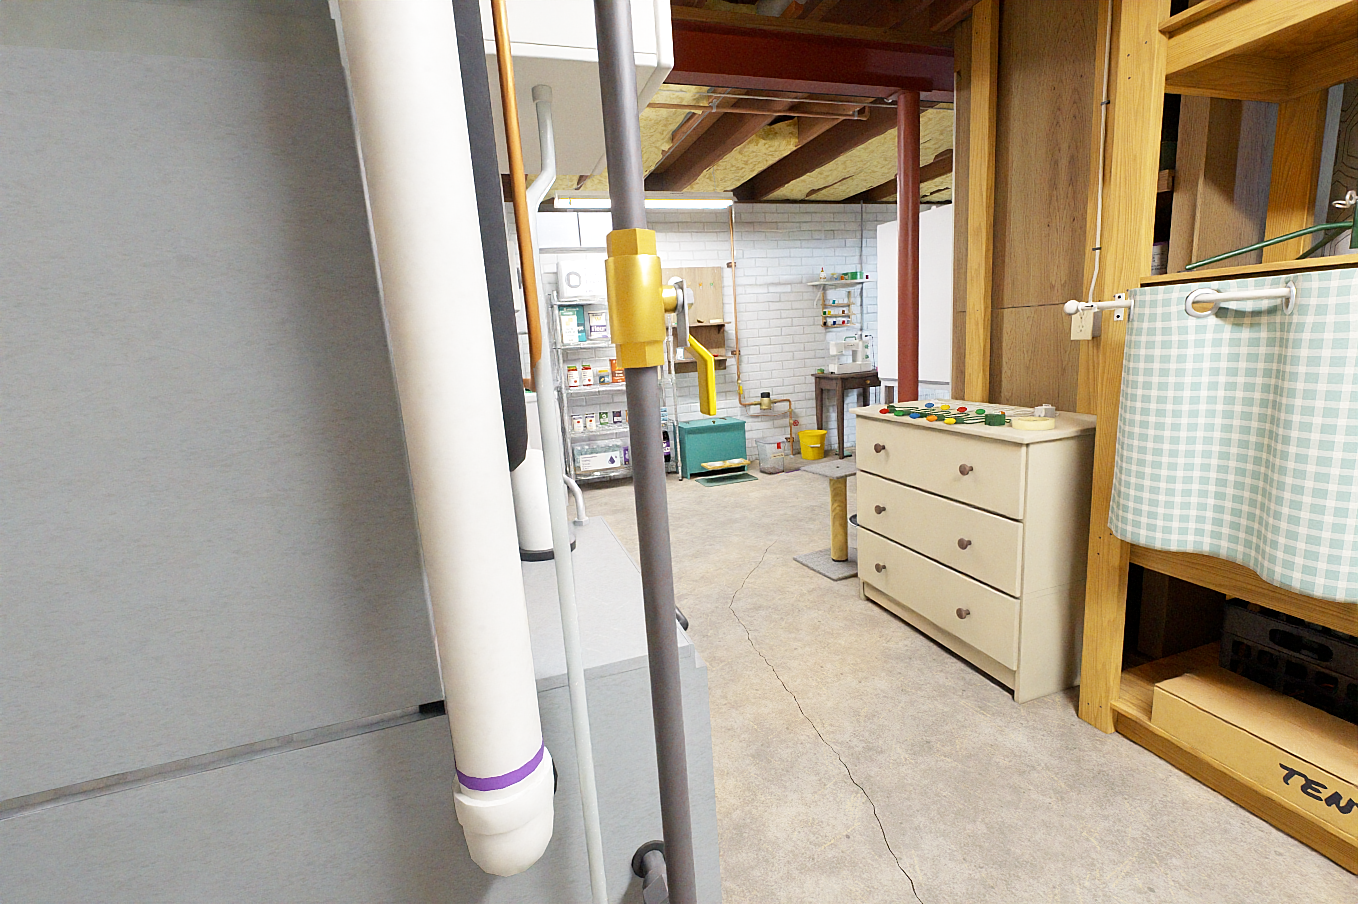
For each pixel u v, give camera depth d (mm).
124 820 419
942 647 2196
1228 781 1444
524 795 411
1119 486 1478
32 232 356
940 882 1281
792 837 1419
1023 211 2197
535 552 771
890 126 3539
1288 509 1155
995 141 2274
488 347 376
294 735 457
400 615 457
